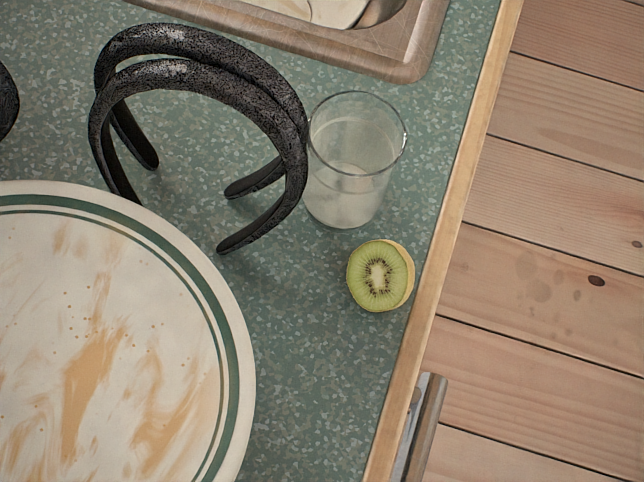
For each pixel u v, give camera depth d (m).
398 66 1.223
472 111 1.217
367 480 1.084
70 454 1.043
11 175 1.152
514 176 2.270
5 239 1.097
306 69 1.217
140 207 1.105
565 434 2.112
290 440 1.090
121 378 1.068
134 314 1.089
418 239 1.166
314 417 1.099
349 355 1.121
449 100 1.219
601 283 2.213
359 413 1.104
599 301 2.201
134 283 1.095
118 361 1.073
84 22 1.213
